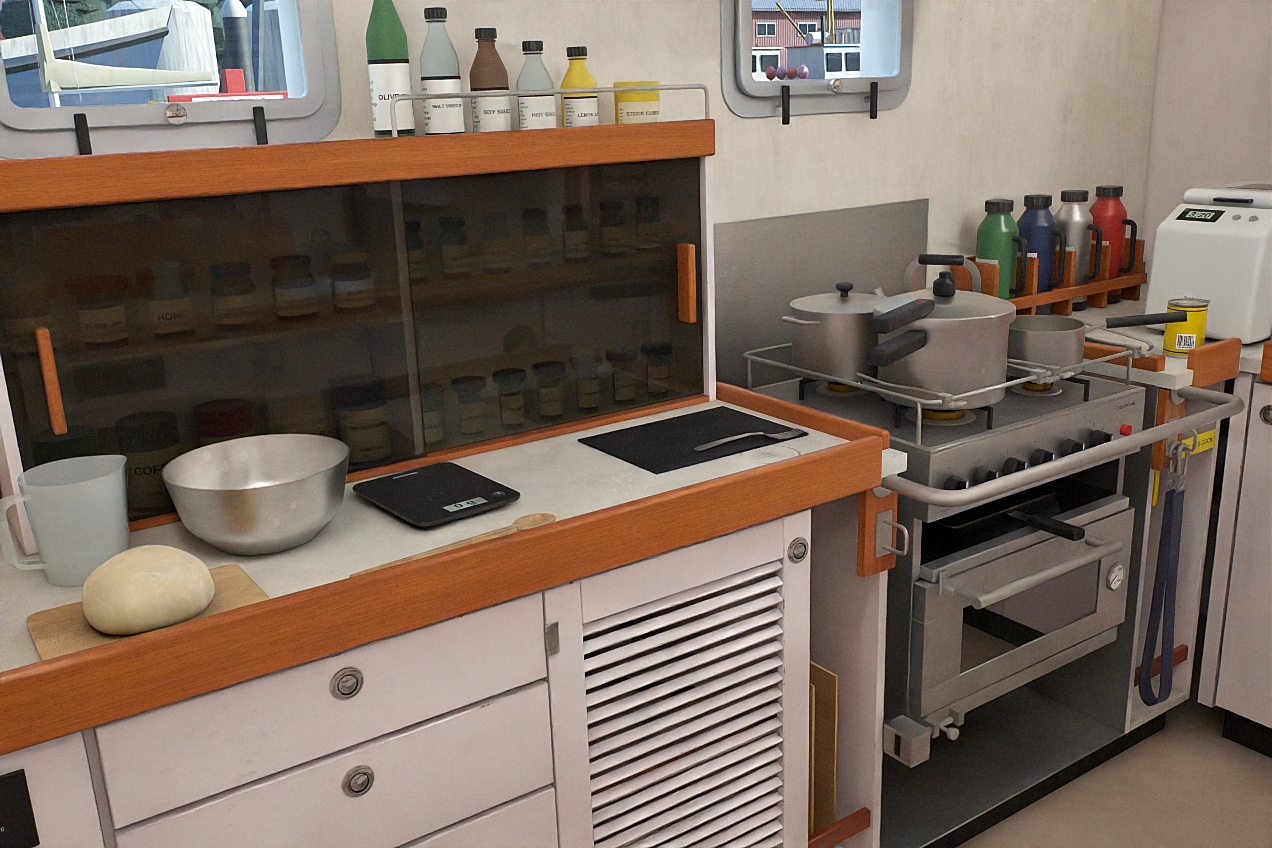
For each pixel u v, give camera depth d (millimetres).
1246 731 2581
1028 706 2590
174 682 1218
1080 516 2167
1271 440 2340
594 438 1939
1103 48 2887
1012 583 1995
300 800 1357
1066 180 2915
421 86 1811
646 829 1698
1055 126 2845
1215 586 2502
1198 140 2977
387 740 1408
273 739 1320
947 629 2003
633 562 1573
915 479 1915
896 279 2631
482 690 1472
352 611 1319
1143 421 2295
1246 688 2487
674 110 2194
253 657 1263
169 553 1298
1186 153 3009
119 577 1253
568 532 1470
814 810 2074
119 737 1219
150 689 1205
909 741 1944
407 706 1413
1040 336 2101
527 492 1704
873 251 2570
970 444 1929
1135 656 2430
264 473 1648
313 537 1553
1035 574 2028
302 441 1645
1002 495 2010
